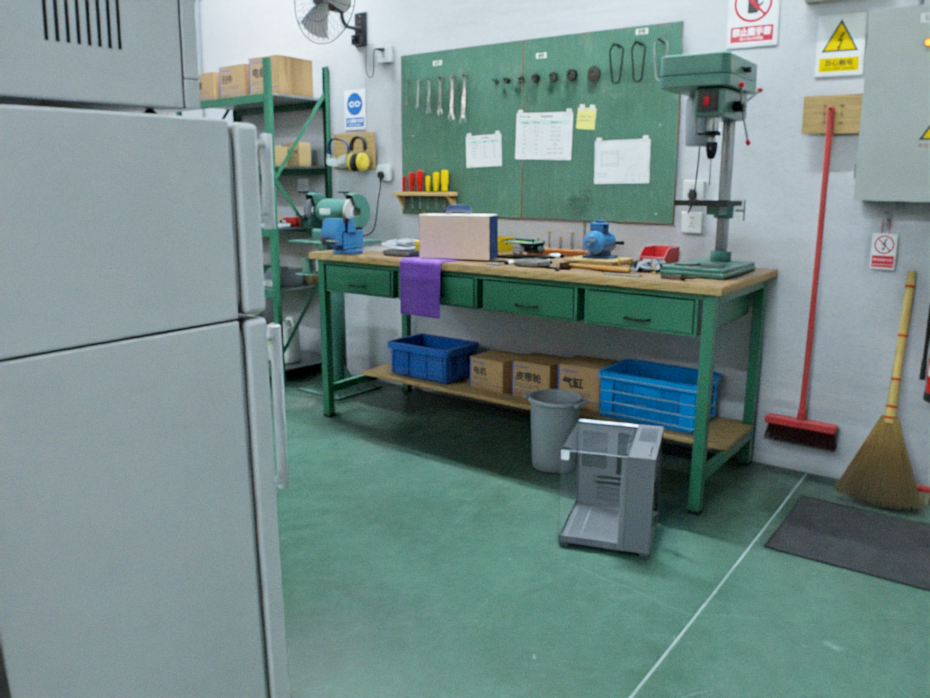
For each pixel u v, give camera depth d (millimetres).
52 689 1137
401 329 4220
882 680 1717
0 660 1086
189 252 1240
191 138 1214
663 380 2958
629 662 1803
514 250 3254
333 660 1807
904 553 2318
